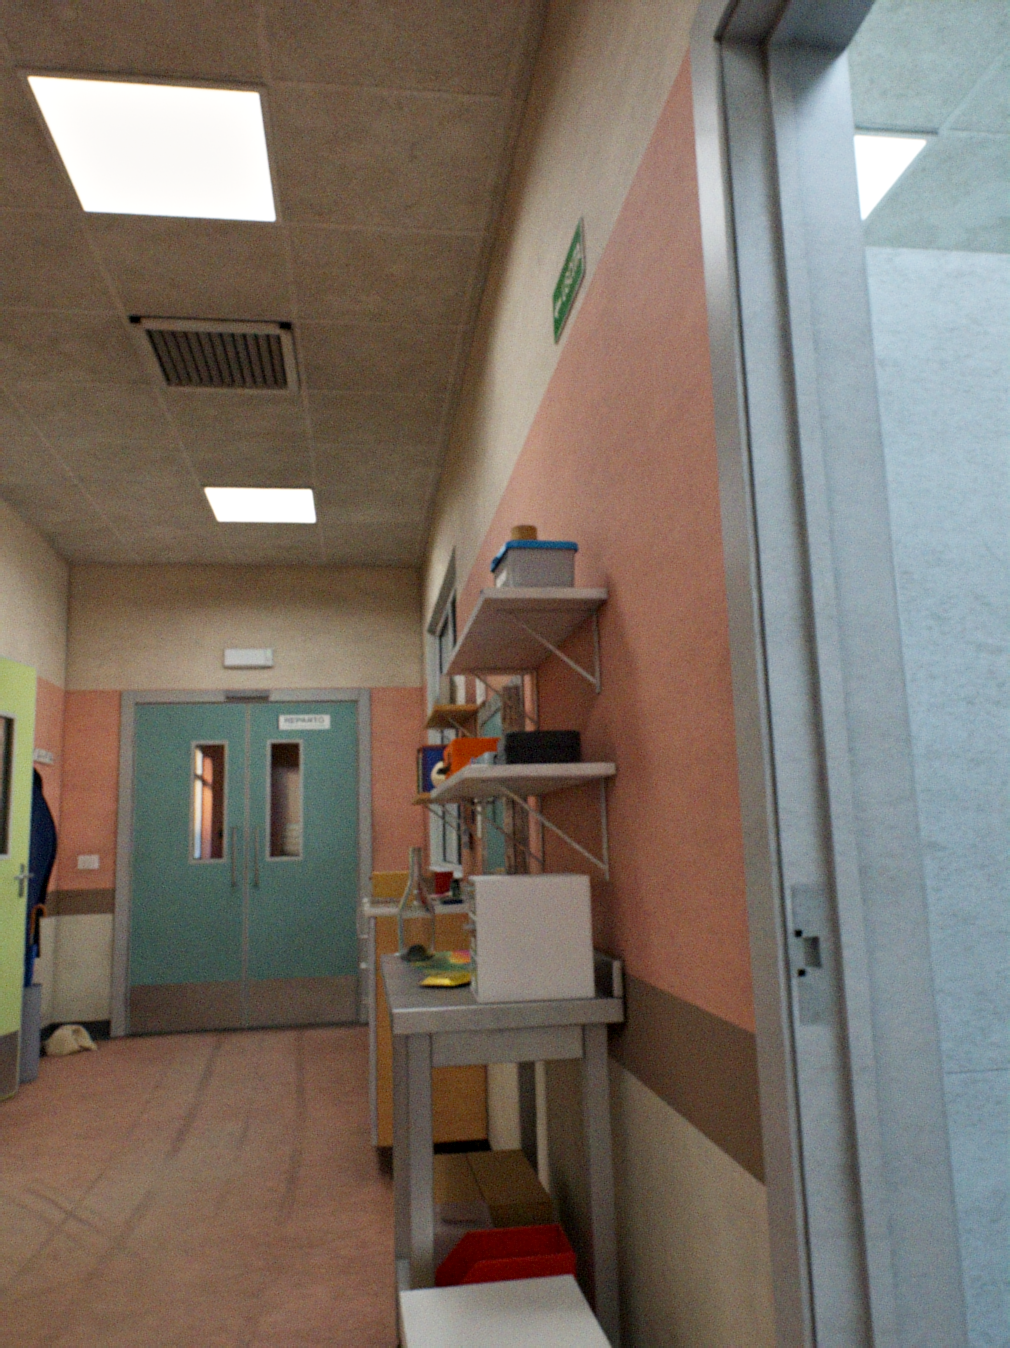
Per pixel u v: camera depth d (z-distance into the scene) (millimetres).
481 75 2583
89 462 5068
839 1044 1062
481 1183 2163
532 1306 1497
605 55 1839
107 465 5114
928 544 1512
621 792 1760
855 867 1082
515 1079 2961
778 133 1220
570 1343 1384
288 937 6631
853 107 2739
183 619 6875
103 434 4733
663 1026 1519
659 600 1533
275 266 3405
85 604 6801
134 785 6653
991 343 1585
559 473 2278
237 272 3434
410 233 3244
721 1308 1282
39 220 3118
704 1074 1340
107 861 6553
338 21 2399
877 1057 1066
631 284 1676
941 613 1497
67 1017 6366
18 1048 4955
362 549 6705
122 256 3321
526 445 2714
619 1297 1787
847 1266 1026
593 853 1972
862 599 1150
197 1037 6281
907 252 1592
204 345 3877
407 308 3699
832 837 1085
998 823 1454
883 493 1176
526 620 2003
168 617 6863
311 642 6969
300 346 3951
